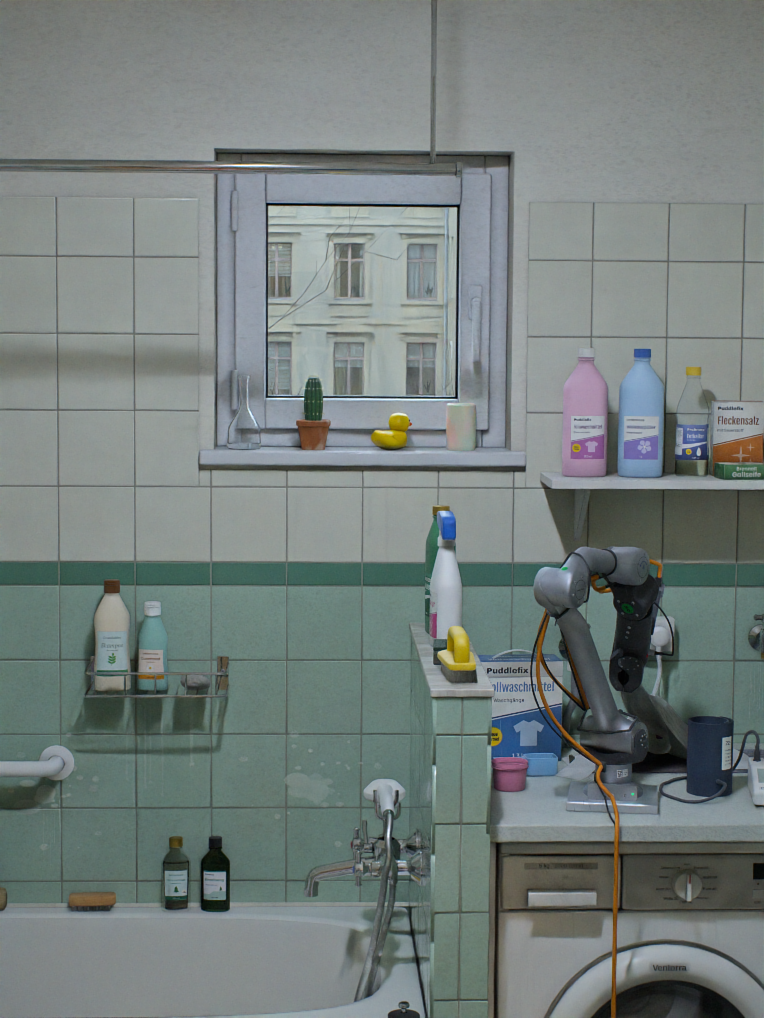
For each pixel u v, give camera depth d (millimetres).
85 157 3998
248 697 4107
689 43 4020
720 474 3942
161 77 3988
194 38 3983
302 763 4125
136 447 4049
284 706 4112
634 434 3948
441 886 3410
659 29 4015
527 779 3813
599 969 3550
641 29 4013
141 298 4021
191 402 4045
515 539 4096
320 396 4061
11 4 3964
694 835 3486
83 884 4132
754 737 4154
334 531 4081
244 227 4095
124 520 4063
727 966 3553
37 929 4071
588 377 3941
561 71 4016
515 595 4107
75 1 3968
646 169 4041
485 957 3425
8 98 3981
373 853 3738
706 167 4045
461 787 3397
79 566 4068
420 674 3753
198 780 4120
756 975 3590
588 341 4062
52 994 4077
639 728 3594
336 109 4007
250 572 4083
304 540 4080
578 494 4029
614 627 4121
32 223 3999
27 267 4007
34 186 4000
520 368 4070
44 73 3979
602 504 4095
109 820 4121
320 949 4047
